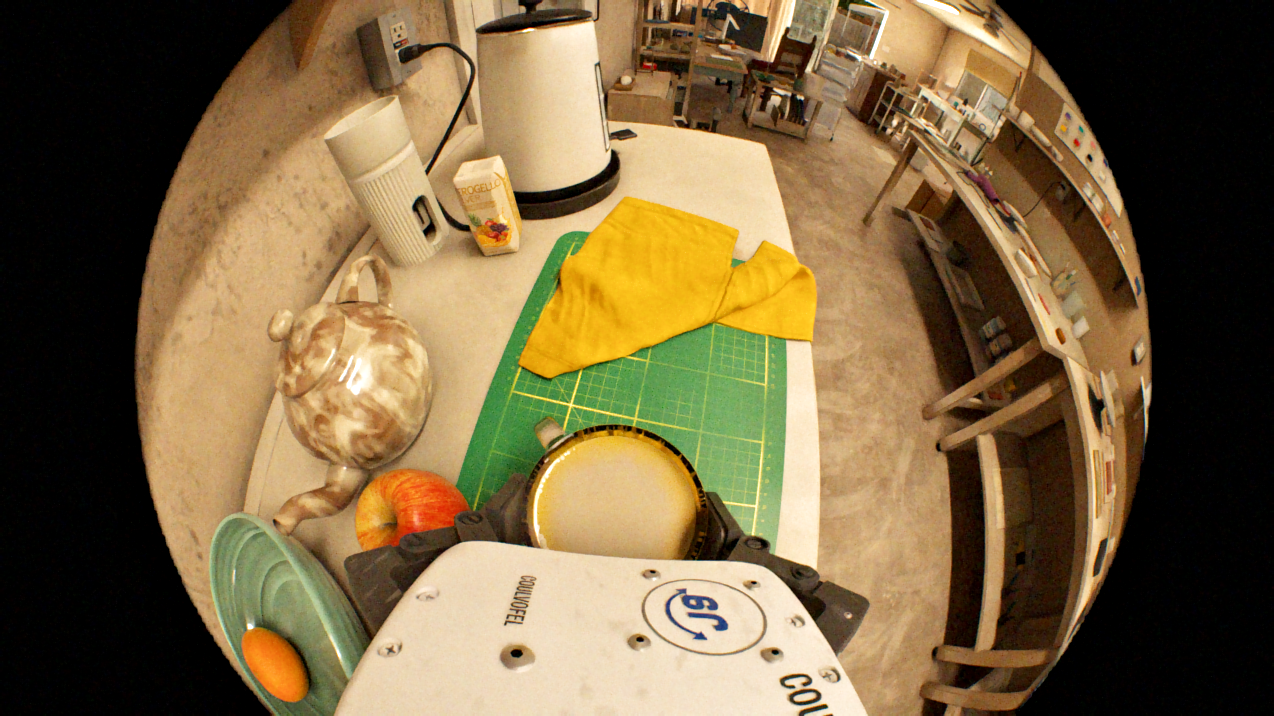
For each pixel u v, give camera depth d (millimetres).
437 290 304
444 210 354
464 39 365
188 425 108
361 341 168
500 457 233
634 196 382
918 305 1582
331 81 189
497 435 240
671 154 440
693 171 419
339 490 157
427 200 284
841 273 1618
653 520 141
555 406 254
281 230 216
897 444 1188
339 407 152
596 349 267
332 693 104
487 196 254
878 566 955
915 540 993
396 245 287
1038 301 654
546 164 303
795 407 268
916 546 981
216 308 145
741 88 3073
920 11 2091
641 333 273
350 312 174
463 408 251
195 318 116
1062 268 705
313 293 292
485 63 210
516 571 69
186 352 107
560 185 331
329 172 260
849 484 1109
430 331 281
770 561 105
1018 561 643
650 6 1957
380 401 171
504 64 207
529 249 332
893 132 3079
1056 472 690
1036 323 618
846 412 1246
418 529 145
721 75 2209
